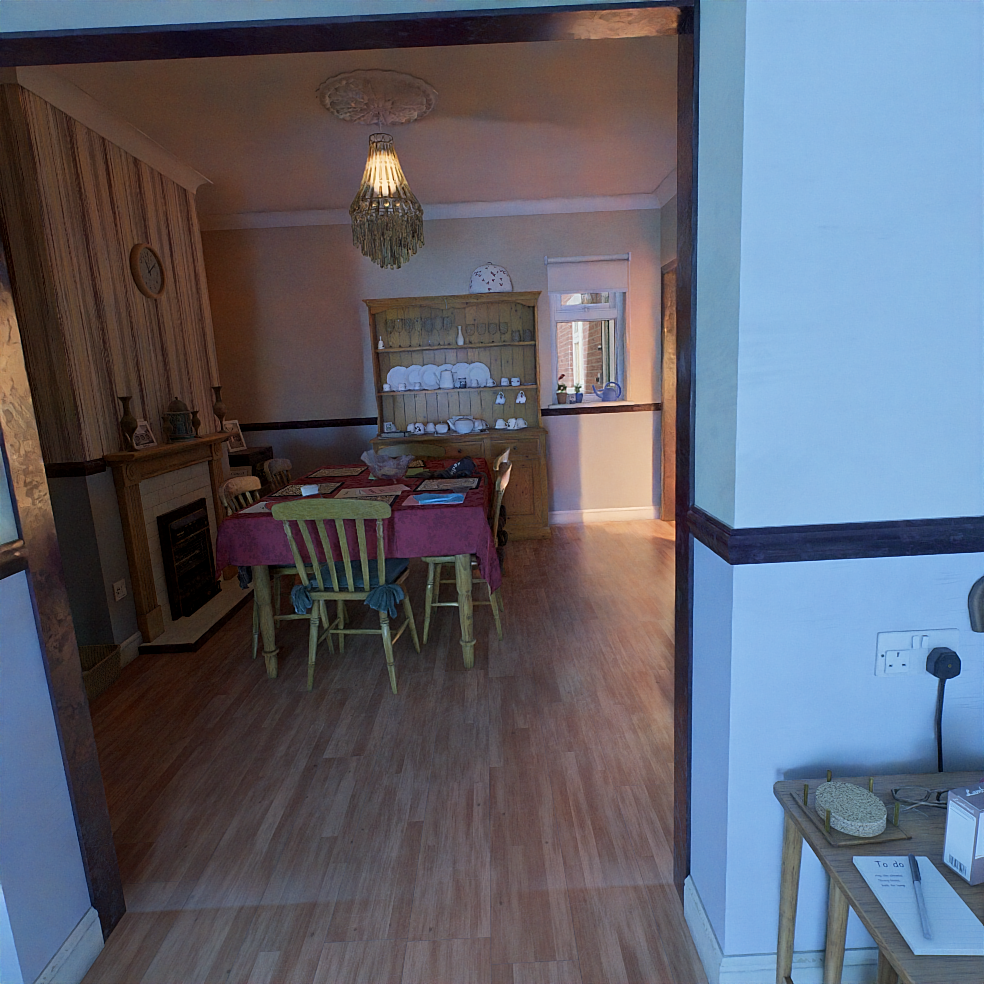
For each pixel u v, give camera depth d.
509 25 1.111
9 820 1.182
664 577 3.720
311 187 4.112
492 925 1.418
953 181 0.949
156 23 1.071
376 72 2.617
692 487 1.237
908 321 0.987
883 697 1.108
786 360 0.996
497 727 2.217
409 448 4.122
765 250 0.964
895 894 0.831
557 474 5.112
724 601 1.109
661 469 5.031
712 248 1.081
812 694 1.105
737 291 0.985
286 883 1.568
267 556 2.519
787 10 0.903
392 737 2.188
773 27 0.907
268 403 4.974
